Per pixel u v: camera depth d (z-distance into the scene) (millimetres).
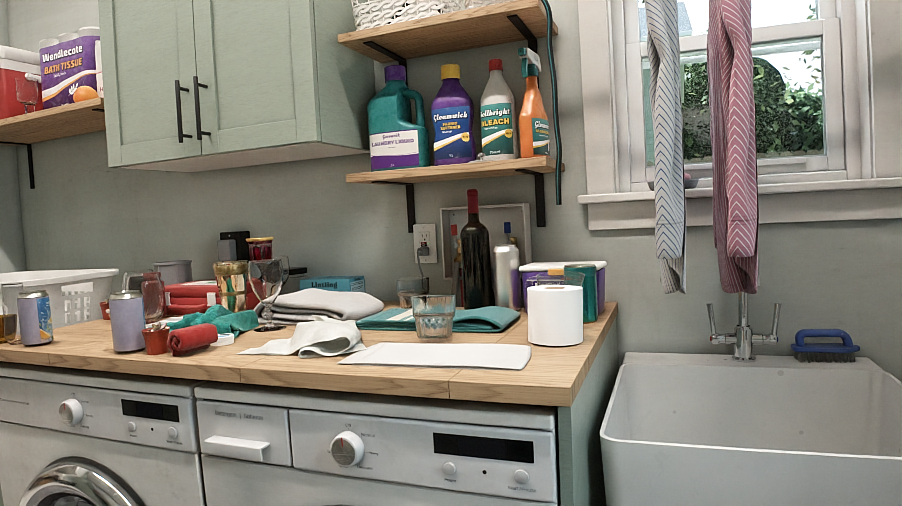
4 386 1290
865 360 1253
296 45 1410
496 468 855
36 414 1253
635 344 1486
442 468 888
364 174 1460
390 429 916
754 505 851
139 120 1632
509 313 1283
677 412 1329
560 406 823
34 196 2306
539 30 1445
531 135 1360
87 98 1806
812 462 813
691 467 877
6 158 2292
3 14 2277
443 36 1455
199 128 1490
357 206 1750
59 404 1218
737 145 883
